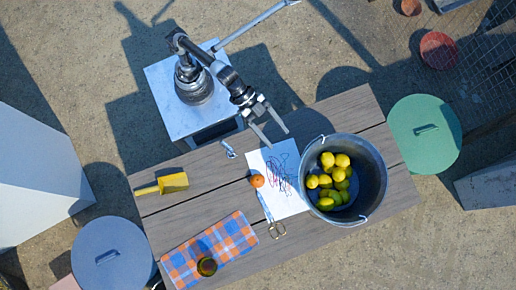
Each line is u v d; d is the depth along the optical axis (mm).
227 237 1636
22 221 2027
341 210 1648
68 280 2201
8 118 1780
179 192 1675
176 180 1669
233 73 1109
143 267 1906
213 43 1907
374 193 1505
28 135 1925
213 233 1639
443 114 2032
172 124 1835
